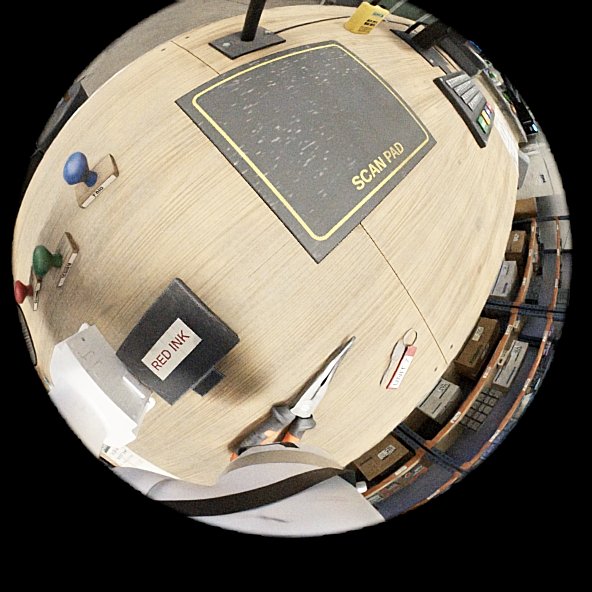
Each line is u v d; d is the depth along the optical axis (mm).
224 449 219
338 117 254
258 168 231
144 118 198
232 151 224
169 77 202
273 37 228
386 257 271
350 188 256
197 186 219
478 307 332
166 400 189
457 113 337
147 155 203
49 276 160
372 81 271
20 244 123
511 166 428
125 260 199
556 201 956
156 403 201
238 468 71
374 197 264
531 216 1417
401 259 277
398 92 288
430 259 291
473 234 324
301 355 245
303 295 245
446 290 302
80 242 181
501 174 385
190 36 201
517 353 888
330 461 87
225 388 224
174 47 196
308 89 245
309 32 251
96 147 181
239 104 224
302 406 230
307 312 246
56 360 103
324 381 244
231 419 224
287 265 241
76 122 159
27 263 136
